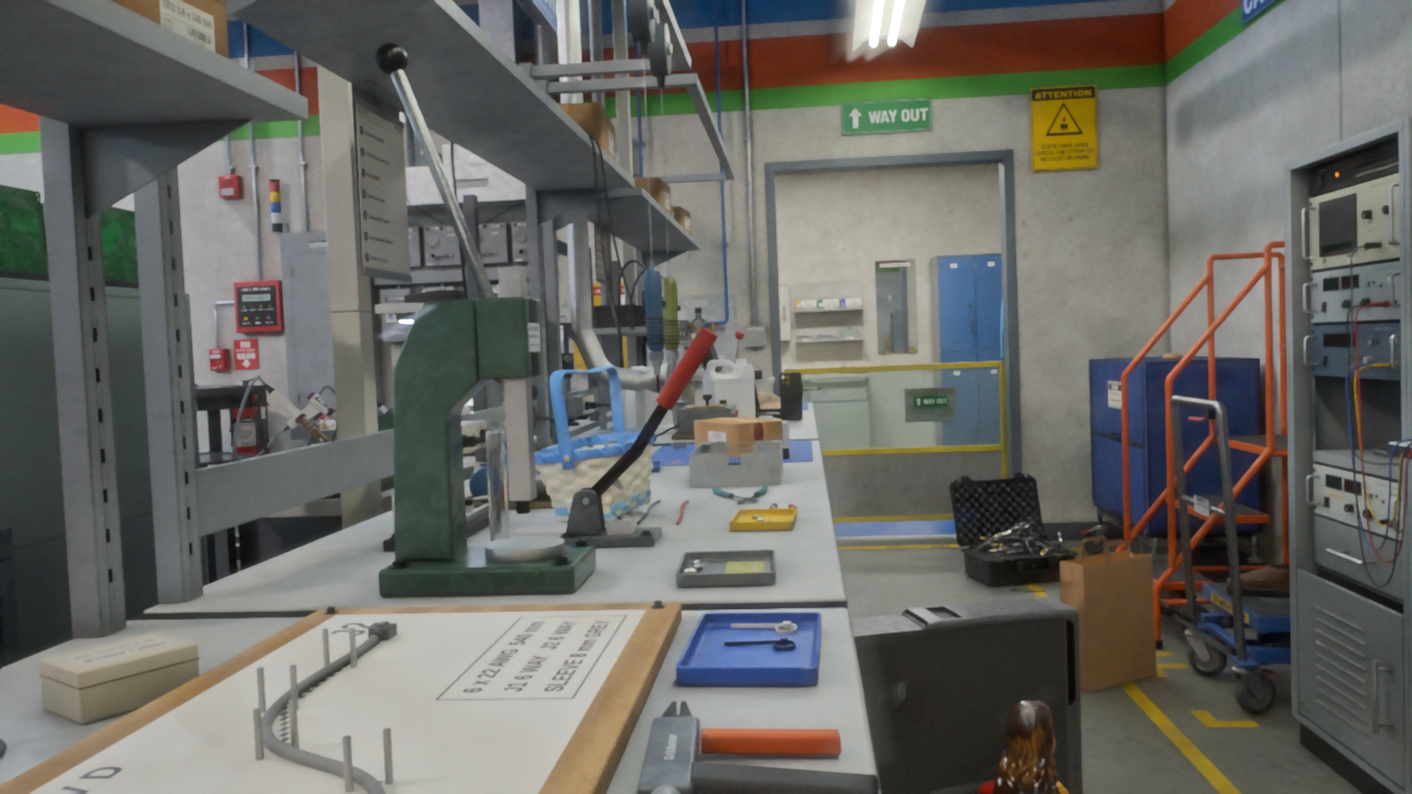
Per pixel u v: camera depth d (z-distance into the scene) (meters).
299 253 6.164
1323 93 4.106
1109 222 5.909
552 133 2.114
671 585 1.176
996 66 5.920
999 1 5.903
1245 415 4.628
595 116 2.467
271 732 0.681
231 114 1.005
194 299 6.386
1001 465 6.194
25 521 1.494
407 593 1.165
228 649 0.982
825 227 9.157
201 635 1.037
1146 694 3.404
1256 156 4.722
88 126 1.031
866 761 0.661
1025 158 5.932
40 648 1.514
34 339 1.524
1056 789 2.188
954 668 2.544
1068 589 3.513
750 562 1.253
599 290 6.166
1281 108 4.463
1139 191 5.887
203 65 0.858
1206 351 5.386
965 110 5.947
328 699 0.766
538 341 1.223
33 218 1.578
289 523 2.748
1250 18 4.705
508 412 1.199
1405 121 2.302
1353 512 2.658
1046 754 2.177
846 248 9.150
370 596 1.180
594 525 1.434
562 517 1.606
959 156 5.950
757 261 6.086
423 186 5.988
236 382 6.387
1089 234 5.921
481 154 2.305
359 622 0.989
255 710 0.651
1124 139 5.881
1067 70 5.889
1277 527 4.641
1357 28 3.843
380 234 1.751
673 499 1.850
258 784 0.616
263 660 0.874
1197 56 5.364
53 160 1.024
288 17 1.345
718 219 6.094
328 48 1.484
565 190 2.856
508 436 1.201
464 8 6.162
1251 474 3.828
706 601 1.102
